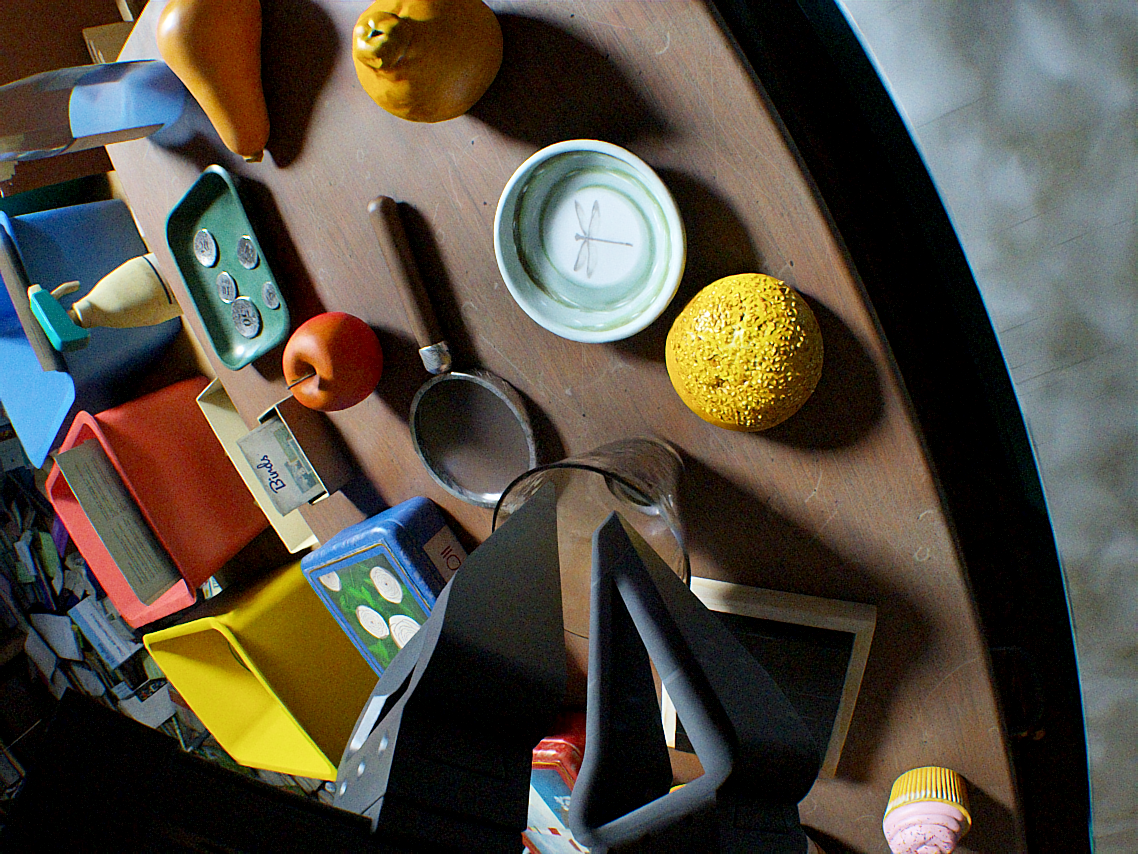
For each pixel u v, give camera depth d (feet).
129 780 0.176
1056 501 0.938
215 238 1.363
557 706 0.271
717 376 0.916
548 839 1.622
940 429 2.105
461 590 0.299
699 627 0.399
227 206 1.304
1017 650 1.271
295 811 0.211
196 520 2.566
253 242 1.248
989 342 2.587
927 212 2.479
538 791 1.511
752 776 0.304
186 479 2.589
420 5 0.764
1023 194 0.779
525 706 0.265
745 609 1.151
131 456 2.392
